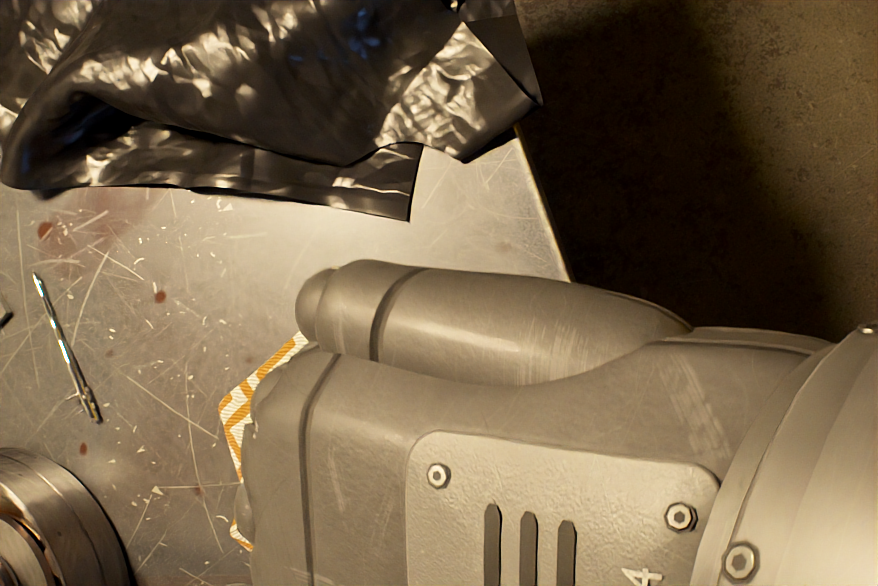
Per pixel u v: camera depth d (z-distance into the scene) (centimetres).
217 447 51.2
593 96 134.4
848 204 124.7
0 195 55.8
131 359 52.8
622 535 8.9
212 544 51.1
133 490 52.5
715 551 7.7
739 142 128.9
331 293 12.2
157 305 52.5
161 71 46.6
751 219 128.2
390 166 49.0
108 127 53.1
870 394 6.9
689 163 130.6
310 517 11.8
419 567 10.6
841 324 124.4
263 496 12.4
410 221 49.0
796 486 7.1
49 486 50.3
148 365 52.5
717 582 7.5
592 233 133.7
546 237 47.2
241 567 50.6
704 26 130.7
